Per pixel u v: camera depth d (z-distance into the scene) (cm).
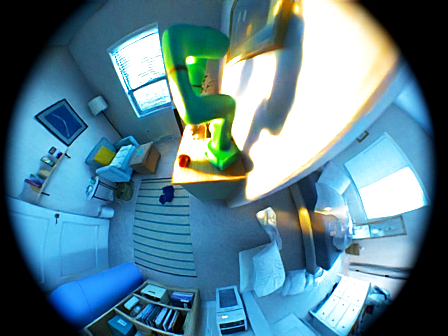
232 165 38.3
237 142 48.0
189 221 86.8
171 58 5.2
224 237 79.2
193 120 16.2
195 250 67.6
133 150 99.7
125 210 75.6
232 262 60.7
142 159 86.0
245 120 32.5
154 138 154.7
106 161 61.9
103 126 52.9
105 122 54.8
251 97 22.8
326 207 44.6
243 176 35.5
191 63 12.9
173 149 149.8
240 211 97.5
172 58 5.2
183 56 5.8
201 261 60.0
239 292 33.0
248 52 9.9
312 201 65.4
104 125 54.5
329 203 43.5
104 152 58.1
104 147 58.2
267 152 21.7
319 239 37.9
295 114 9.7
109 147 71.9
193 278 44.5
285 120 12.7
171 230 77.2
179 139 166.9
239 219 91.9
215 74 73.6
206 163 38.2
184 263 55.3
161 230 74.5
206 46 5.8
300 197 82.3
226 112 18.6
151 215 82.5
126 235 54.9
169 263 51.4
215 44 5.7
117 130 90.8
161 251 58.5
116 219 61.7
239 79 26.5
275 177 17.7
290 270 40.7
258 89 17.5
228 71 36.5
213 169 36.7
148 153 98.2
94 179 37.5
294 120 10.5
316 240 41.4
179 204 97.0
